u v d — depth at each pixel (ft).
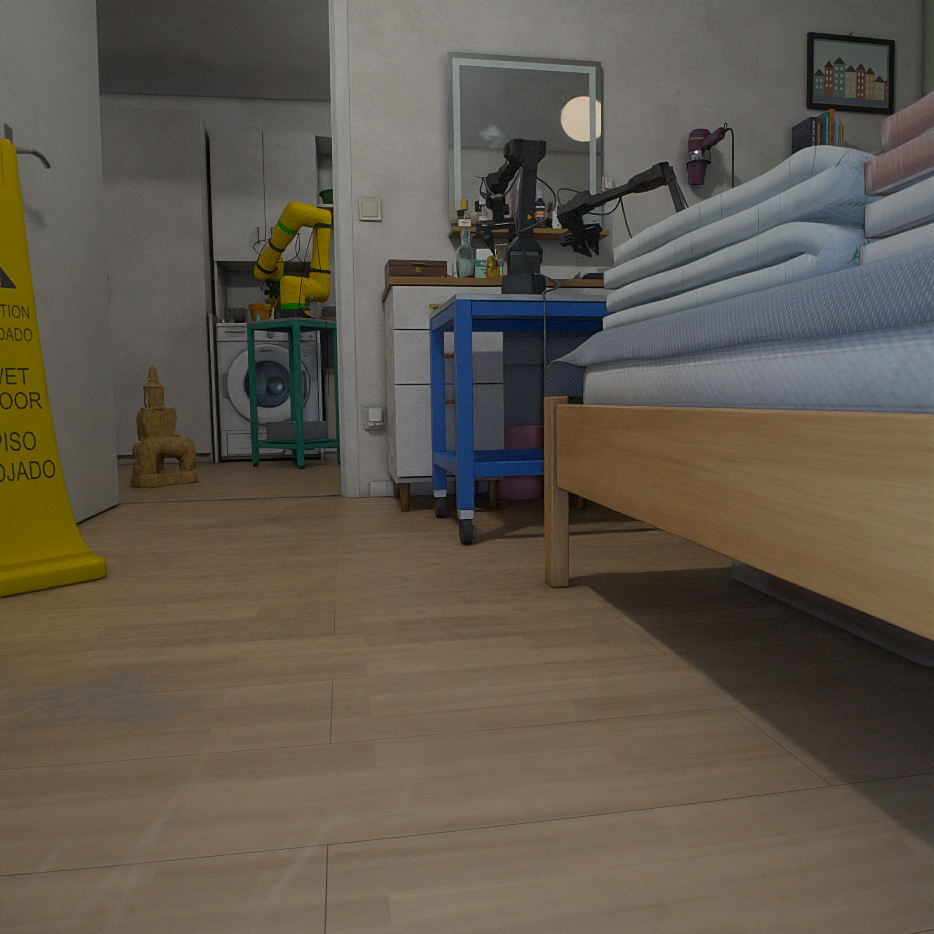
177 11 12.570
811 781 2.366
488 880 1.908
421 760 2.557
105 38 13.439
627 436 3.552
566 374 4.857
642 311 4.156
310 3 12.429
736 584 4.856
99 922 1.757
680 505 3.010
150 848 2.057
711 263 3.420
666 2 9.565
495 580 5.068
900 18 10.136
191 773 2.479
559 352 9.618
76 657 3.624
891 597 1.843
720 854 1.998
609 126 9.582
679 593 4.661
